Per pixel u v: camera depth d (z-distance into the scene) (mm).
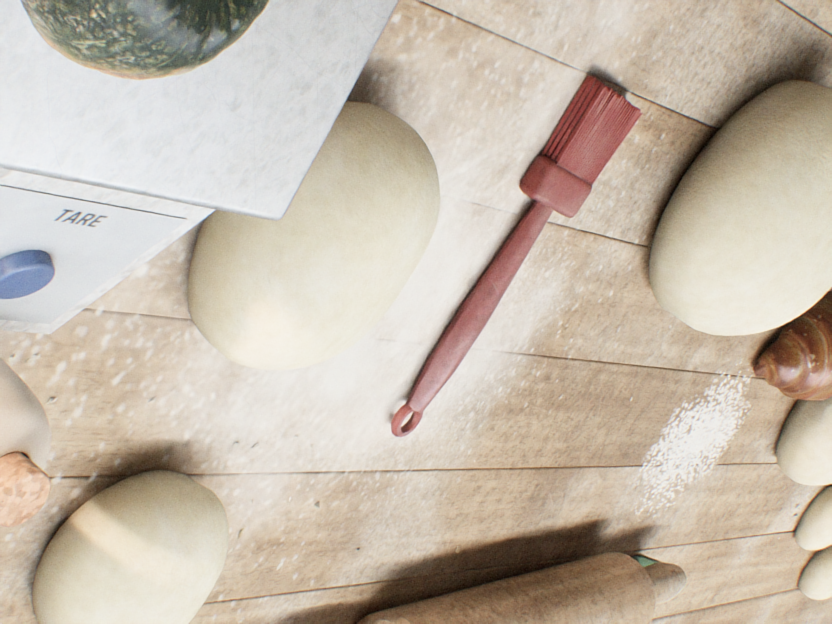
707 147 949
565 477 1087
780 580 1641
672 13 849
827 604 1850
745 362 1218
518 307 904
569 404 1027
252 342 658
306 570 893
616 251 955
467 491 988
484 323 855
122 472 718
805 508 1561
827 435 1336
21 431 537
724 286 950
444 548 1009
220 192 514
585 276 944
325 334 665
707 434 1242
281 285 644
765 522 1488
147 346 682
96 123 458
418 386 855
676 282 959
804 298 990
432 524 978
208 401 736
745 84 958
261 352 662
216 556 728
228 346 663
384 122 662
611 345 1024
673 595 1242
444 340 850
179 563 707
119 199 520
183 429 734
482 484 998
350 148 646
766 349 1217
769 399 1305
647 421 1139
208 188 509
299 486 837
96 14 377
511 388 954
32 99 436
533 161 826
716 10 882
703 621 1519
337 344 682
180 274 671
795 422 1346
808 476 1360
